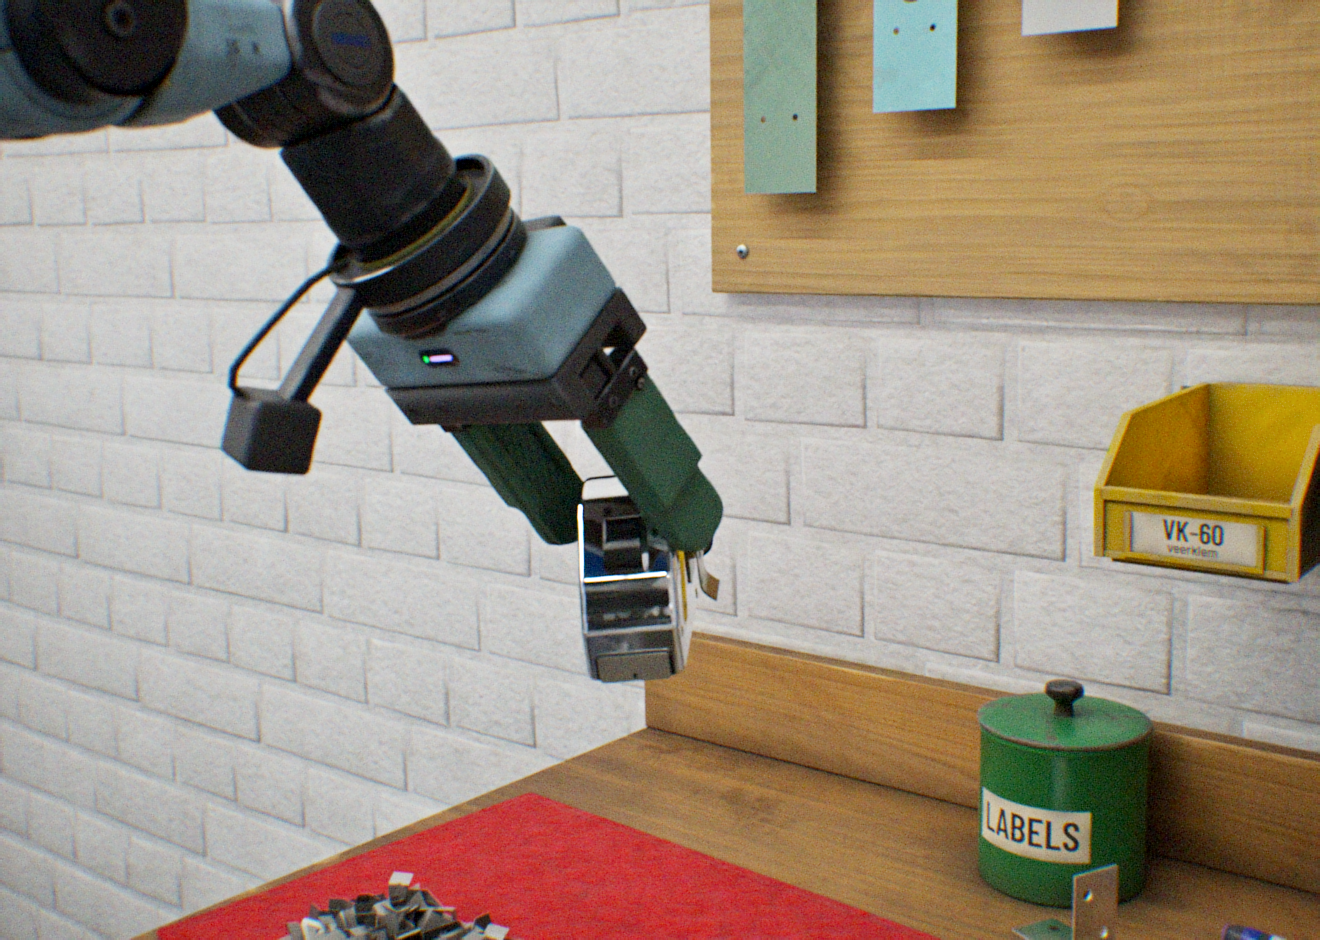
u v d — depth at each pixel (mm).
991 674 1044
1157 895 894
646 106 1168
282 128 491
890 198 1027
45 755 1866
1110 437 967
